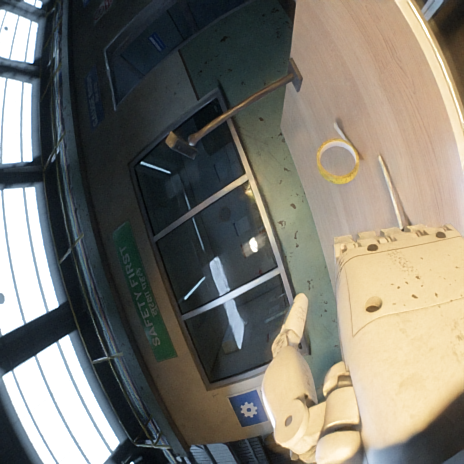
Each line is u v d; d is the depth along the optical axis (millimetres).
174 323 1761
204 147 4644
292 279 1481
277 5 1260
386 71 151
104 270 1797
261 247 5030
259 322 3847
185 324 1789
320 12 215
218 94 1509
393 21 101
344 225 509
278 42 1311
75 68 1850
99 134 1795
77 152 1776
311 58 326
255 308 4594
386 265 57
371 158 267
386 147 215
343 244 103
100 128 1787
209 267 4713
